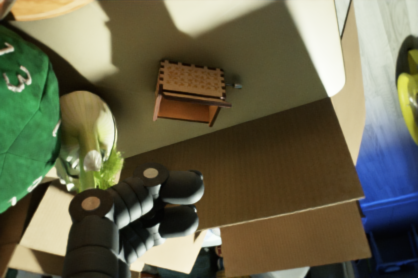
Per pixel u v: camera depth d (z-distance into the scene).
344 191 0.307
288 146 0.376
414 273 3.905
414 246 3.860
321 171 0.334
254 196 0.357
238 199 0.365
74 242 0.125
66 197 0.624
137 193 0.153
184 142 0.479
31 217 0.594
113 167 0.271
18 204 0.621
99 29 0.255
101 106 0.292
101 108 0.290
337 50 0.283
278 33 0.266
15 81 0.181
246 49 0.281
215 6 0.241
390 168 2.223
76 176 0.319
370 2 1.029
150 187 0.156
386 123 1.696
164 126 0.383
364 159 2.075
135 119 0.369
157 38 0.267
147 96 0.333
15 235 0.572
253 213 0.344
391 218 3.421
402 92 1.325
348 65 0.491
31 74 0.196
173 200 0.163
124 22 0.251
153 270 2.560
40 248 0.589
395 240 4.224
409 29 1.128
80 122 0.268
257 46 0.278
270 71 0.306
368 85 1.412
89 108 0.278
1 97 0.174
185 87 0.275
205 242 1.190
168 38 0.267
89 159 0.242
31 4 0.211
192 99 0.239
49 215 0.598
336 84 0.325
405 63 1.288
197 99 0.240
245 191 0.367
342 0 1.024
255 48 0.280
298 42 0.275
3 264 0.533
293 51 0.284
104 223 0.134
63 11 0.225
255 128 0.422
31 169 0.208
